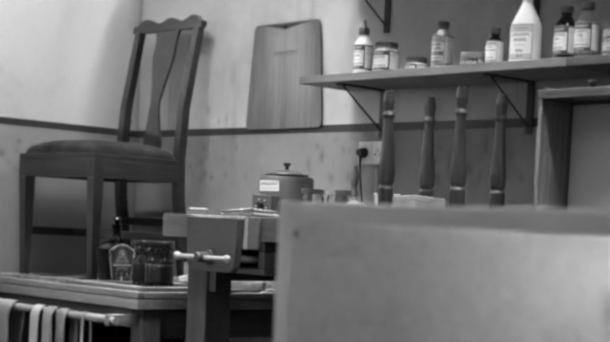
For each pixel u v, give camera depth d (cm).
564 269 114.2
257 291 443.3
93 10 507.1
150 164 472.2
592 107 340.9
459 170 341.2
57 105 500.3
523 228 117.4
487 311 120.6
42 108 496.2
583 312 112.8
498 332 119.7
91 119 510.6
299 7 456.7
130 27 518.7
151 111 496.3
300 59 455.2
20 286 447.0
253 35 474.1
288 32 459.3
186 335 398.9
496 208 119.6
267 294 432.6
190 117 500.7
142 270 436.7
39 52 493.5
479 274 121.2
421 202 332.1
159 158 477.0
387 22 426.1
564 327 114.2
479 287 121.3
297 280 139.8
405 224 128.0
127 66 519.3
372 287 131.5
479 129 400.6
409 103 420.9
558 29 359.9
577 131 344.5
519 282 117.8
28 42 490.2
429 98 368.4
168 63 493.8
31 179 483.9
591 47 352.2
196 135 498.1
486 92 398.5
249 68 476.0
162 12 512.0
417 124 418.4
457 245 123.2
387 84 412.3
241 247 364.0
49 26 495.3
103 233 460.1
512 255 118.4
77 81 505.1
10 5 484.1
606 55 340.6
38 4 491.6
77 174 460.0
